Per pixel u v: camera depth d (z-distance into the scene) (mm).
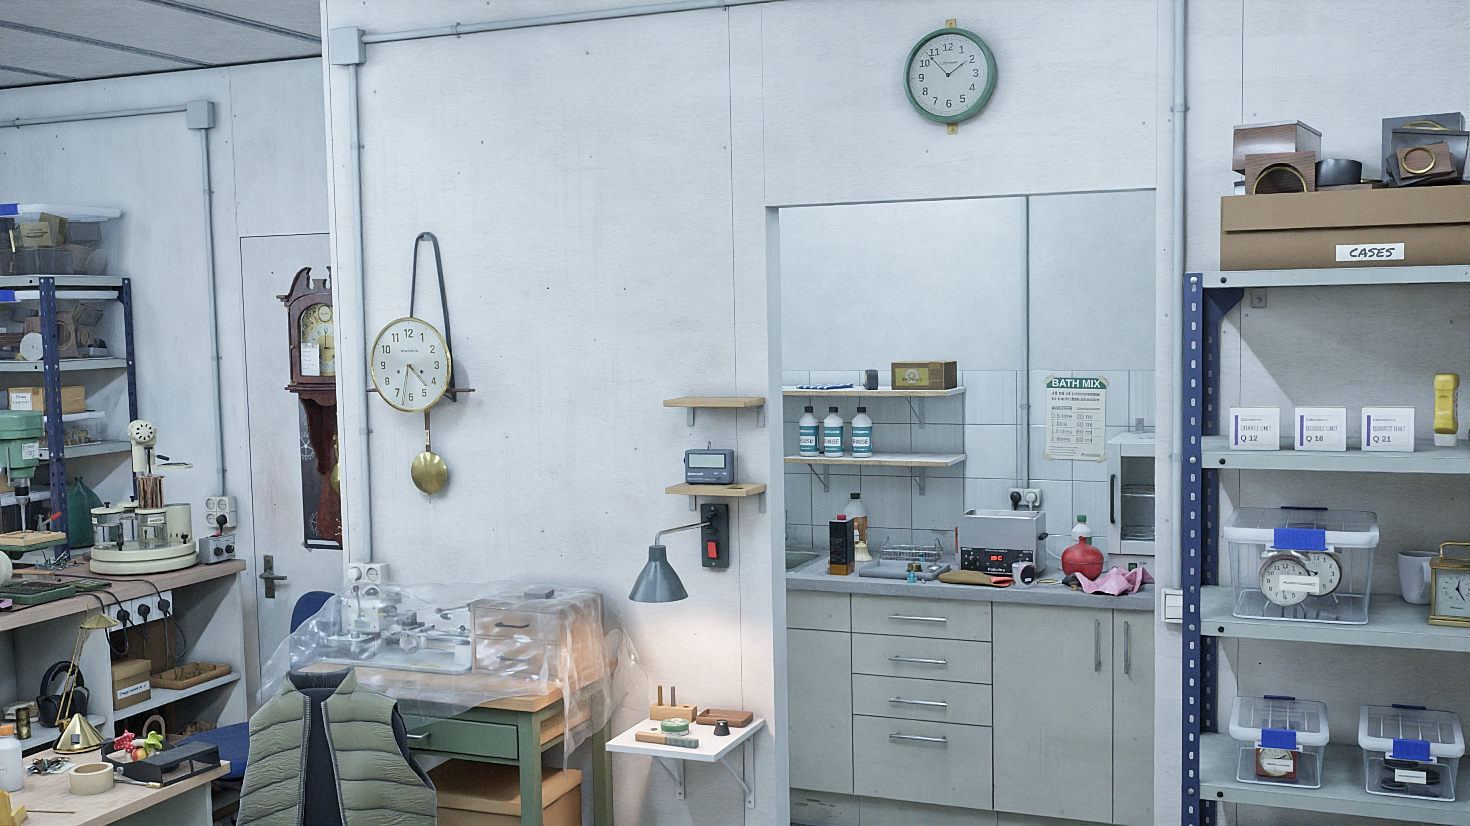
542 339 3956
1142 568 4736
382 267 4132
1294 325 3234
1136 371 5199
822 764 5152
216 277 5417
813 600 5114
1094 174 3370
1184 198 3300
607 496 3920
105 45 4917
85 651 4640
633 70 3789
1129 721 4733
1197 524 2960
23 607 4344
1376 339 3173
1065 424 5307
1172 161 3303
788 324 5686
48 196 5696
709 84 3712
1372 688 3234
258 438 5405
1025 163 3428
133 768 3470
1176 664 3390
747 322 3726
